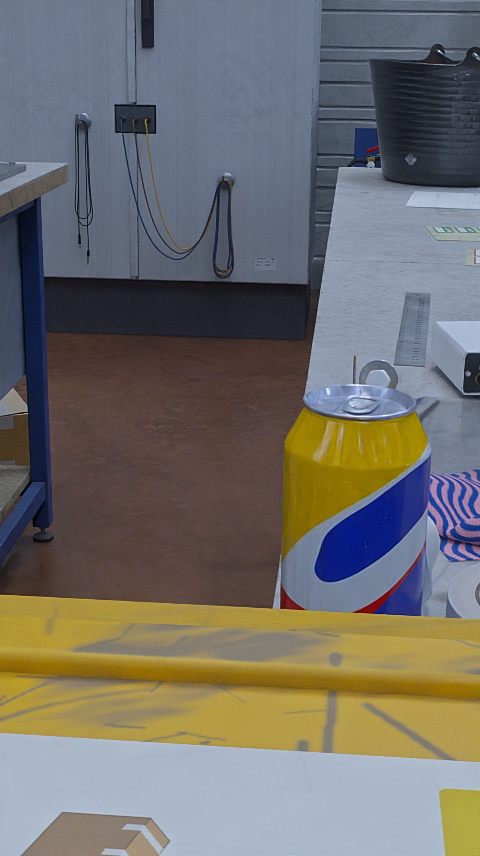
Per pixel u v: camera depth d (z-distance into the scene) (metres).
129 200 4.552
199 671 0.310
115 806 0.260
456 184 2.327
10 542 2.528
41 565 2.728
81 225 4.603
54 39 4.406
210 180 4.509
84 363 4.356
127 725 0.292
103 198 4.565
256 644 0.318
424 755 0.281
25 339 2.706
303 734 0.289
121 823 0.255
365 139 4.352
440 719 0.296
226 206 4.532
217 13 4.329
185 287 4.692
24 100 4.482
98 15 4.368
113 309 4.744
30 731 0.289
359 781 0.270
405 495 0.535
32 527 2.933
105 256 4.631
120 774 0.272
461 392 1.020
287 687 0.309
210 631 0.324
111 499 3.112
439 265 1.566
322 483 0.532
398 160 2.359
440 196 2.203
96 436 3.586
